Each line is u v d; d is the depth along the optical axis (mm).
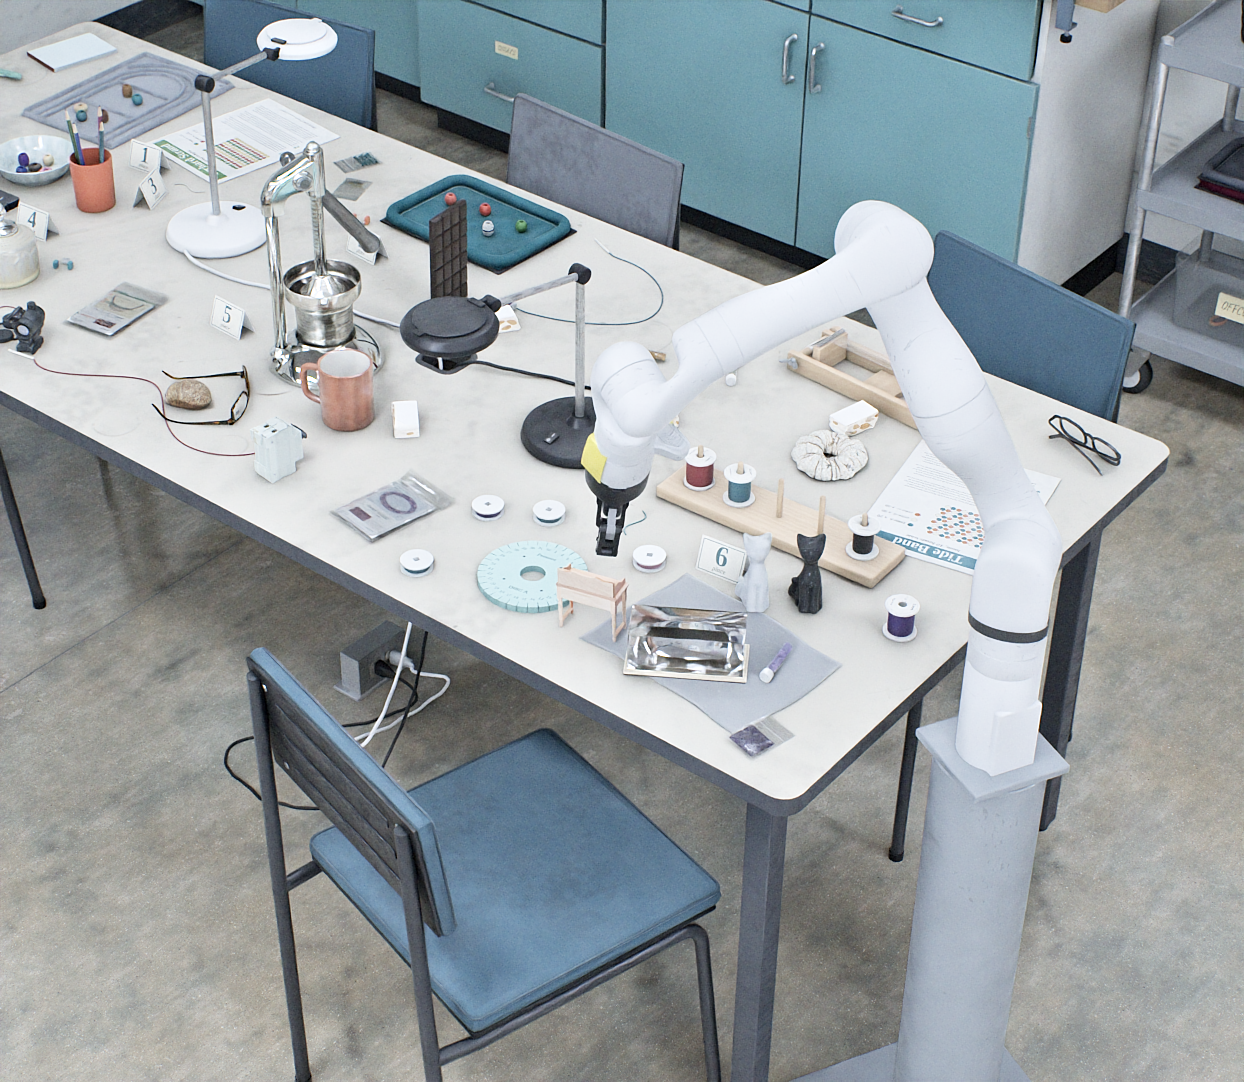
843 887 3759
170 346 3662
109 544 4488
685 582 3178
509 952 2995
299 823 3866
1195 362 4786
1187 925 3699
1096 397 3669
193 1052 3466
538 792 3241
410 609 3136
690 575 3190
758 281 5332
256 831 3849
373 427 3483
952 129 4854
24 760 3985
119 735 4039
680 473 3358
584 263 3889
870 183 5056
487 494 3345
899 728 4077
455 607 3132
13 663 4195
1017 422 3512
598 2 5316
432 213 4007
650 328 3722
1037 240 4962
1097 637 4289
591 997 3562
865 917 3705
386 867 2829
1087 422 3515
